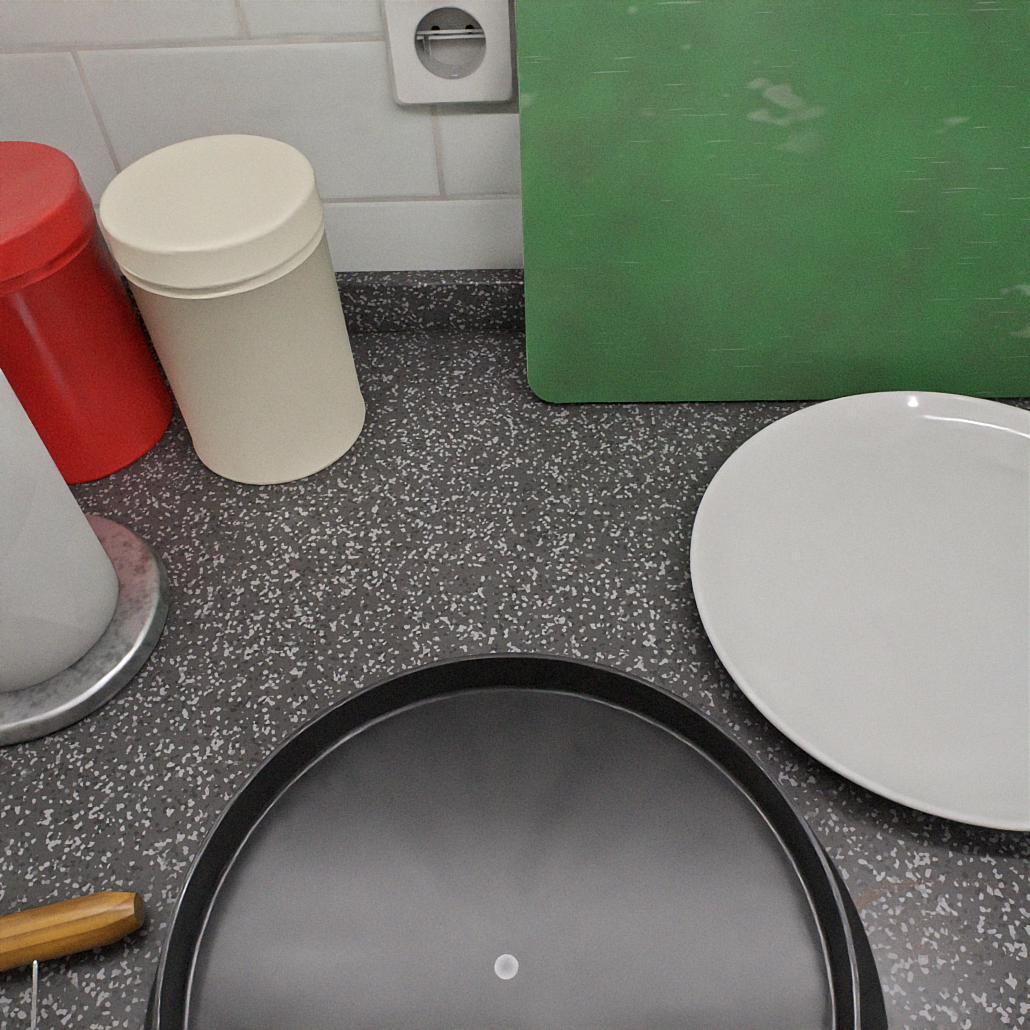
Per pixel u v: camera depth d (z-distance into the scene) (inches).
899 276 22.57
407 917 15.20
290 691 19.79
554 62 20.57
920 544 20.95
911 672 18.99
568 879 15.46
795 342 23.49
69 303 20.76
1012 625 19.55
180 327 20.06
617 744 16.91
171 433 24.75
